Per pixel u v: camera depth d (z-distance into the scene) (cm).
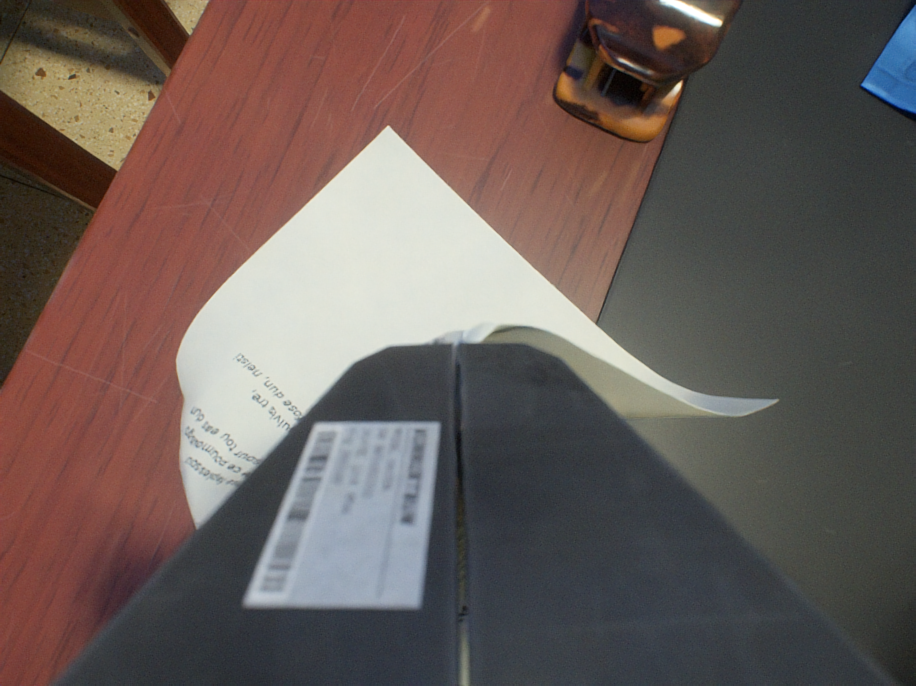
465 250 19.4
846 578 18.7
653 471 7.1
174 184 19.2
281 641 5.3
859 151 20.4
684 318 19.4
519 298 19.3
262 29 20.0
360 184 19.4
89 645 5.3
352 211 19.3
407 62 20.1
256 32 20.0
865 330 19.7
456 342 10.4
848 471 19.1
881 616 18.7
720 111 20.3
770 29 20.7
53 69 73.8
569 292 19.5
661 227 19.7
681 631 5.4
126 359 18.6
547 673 5.0
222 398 17.0
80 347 18.5
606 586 5.8
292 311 18.6
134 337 18.6
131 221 19.0
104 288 18.8
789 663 5.1
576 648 5.2
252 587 5.8
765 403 16.2
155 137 19.4
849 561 18.8
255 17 20.0
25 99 73.2
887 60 20.7
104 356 18.5
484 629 5.4
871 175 20.3
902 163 20.4
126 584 17.8
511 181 19.8
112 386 18.5
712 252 19.7
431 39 20.2
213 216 19.2
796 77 20.5
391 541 6.2
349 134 19.7
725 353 19.3
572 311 19.2
